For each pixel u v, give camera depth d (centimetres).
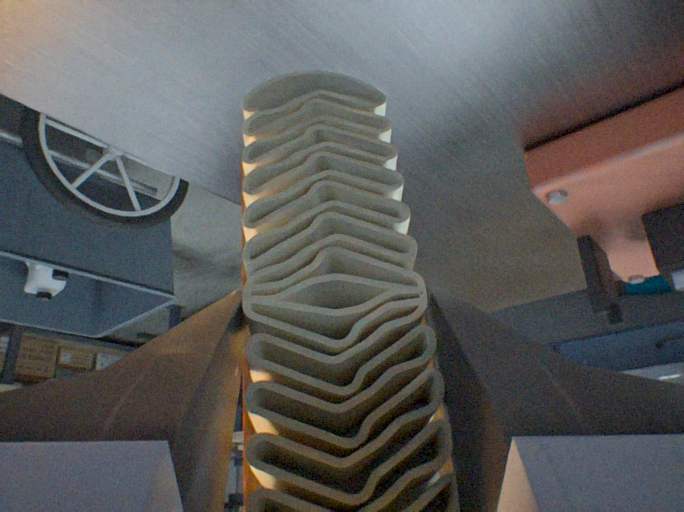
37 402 7.9
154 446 6.8
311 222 13.1
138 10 38.3
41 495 6.2
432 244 75.2
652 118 48.1
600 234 62.5
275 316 12.0
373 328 12.1
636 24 41.2
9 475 6.4
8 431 7.3
